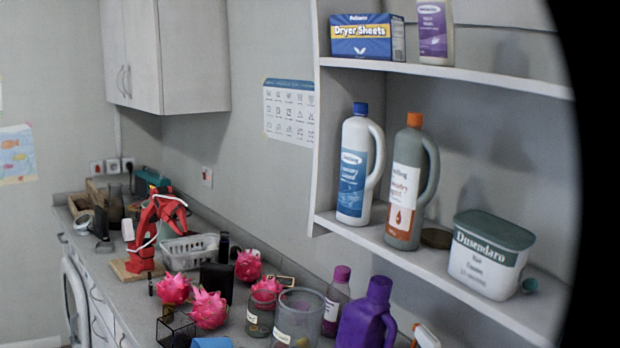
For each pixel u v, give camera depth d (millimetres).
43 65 2273
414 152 671
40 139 2369
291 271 1440
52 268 2571
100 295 1677
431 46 577
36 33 2223
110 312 1555
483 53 618
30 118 2330
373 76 922
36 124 2344
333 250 1238
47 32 2233
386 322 781
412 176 683
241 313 1288
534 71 491
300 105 1318
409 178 689
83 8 2238
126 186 2517
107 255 1794
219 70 1695
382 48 705
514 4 491
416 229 703
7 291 2548
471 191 711
